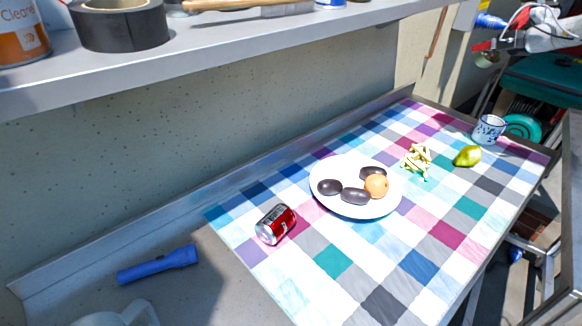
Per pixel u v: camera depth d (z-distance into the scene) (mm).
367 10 631
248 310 608
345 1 628
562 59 1804
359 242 746
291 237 750
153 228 746
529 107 1810
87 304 605
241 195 857
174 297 622
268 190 877
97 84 351
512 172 986
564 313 671
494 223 811
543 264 1604
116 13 358
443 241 758
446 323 603
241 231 759
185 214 796
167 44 419
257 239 742
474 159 959
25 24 333
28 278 591
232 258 699
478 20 1457
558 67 1783
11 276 582
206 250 713
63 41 413
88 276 651
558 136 1338
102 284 638
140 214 714
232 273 669
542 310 714
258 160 894
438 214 829
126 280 629
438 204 859
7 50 327
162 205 739
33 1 345
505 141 1126
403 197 876
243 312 604
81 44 406
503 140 1126
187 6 451
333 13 598
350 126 1171
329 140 1090
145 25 384
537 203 1719
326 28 565
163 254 700
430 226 795
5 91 299
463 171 980
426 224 800
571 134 1118
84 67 347
